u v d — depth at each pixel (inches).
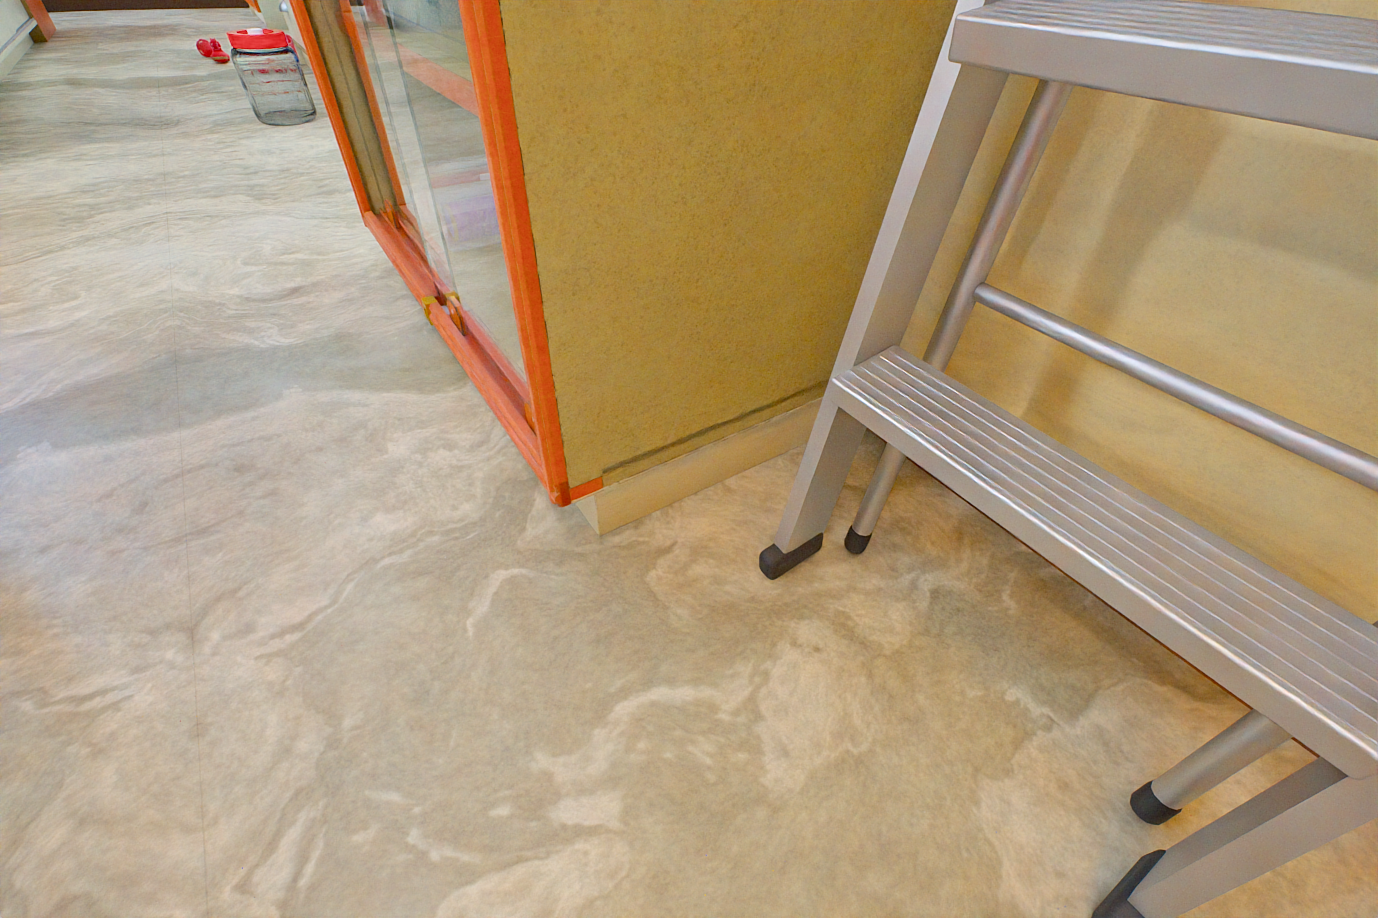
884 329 19.16
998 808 18.95
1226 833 14.24
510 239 16.80
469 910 16.64
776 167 20.10
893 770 19.76
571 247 17.67
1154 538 13.91
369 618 23.55
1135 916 15.78
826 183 21.75
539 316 18.42
